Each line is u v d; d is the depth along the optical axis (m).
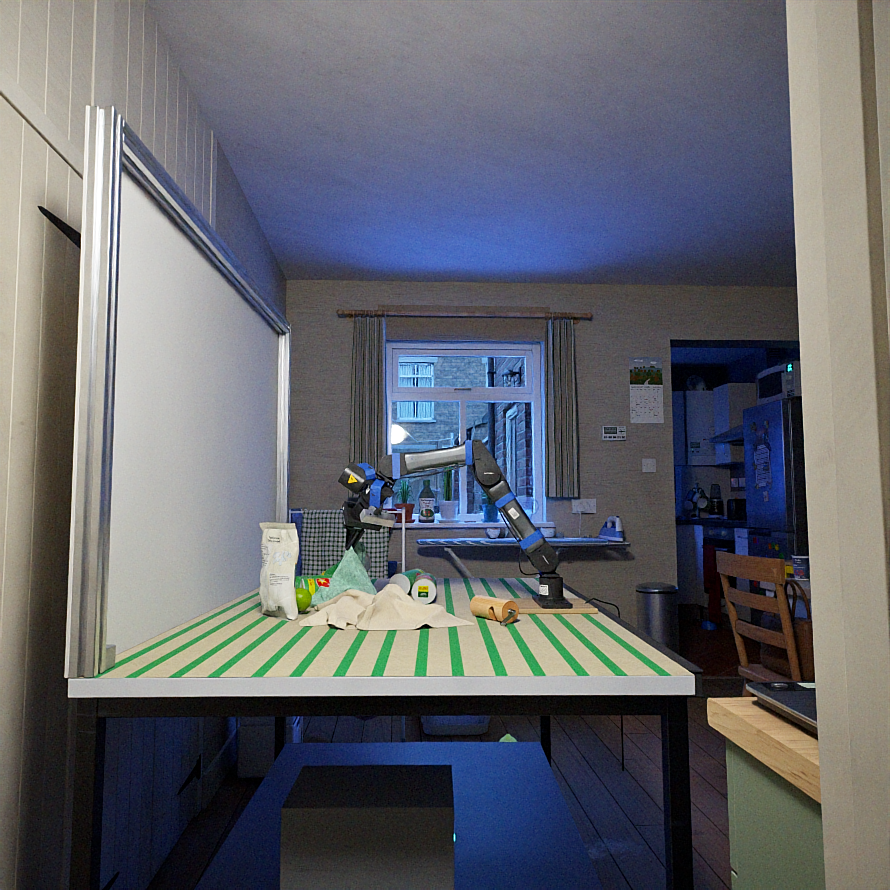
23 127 1.313
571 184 3.093
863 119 0.334
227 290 1.963
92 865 1.104
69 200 1.493
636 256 3.998
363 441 4.240
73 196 1.511
